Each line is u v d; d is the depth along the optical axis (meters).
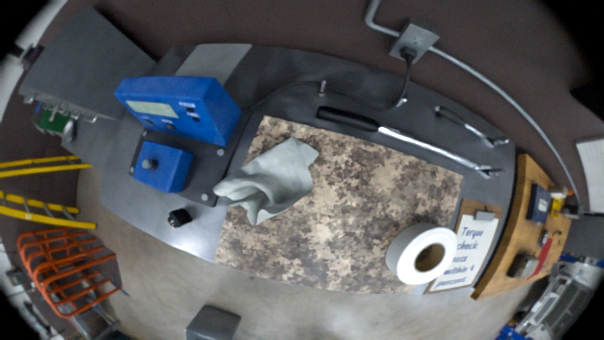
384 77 0.346
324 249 0.325
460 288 0.316
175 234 0.328
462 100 0.356
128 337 1.069
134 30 0.249
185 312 1.162
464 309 1.141
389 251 0.313
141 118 0.277
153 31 0.282
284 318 1.169
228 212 0.329
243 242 0.326
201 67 0.344
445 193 0.330
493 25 0.081
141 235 1.208
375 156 0.334
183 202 0.332
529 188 0.332
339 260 0.323
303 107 0.341
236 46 0.348
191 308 1.167
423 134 0.339
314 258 0.324
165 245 1.205
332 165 0.333
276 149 0.318
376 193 0.330
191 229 0.329
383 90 0.344
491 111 0.322
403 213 0.328
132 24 0.214
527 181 0.333
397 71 0.366
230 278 1.193
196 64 0.345
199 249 0.327
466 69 0.227
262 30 0.318
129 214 0.330
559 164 0.241
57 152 0.835
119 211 0.330
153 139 0.327
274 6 0.225
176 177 0.287
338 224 0.327
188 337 0.781
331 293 1.186
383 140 0.338
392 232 0.326
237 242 0.325
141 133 0.340
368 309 1.172
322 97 0.343
